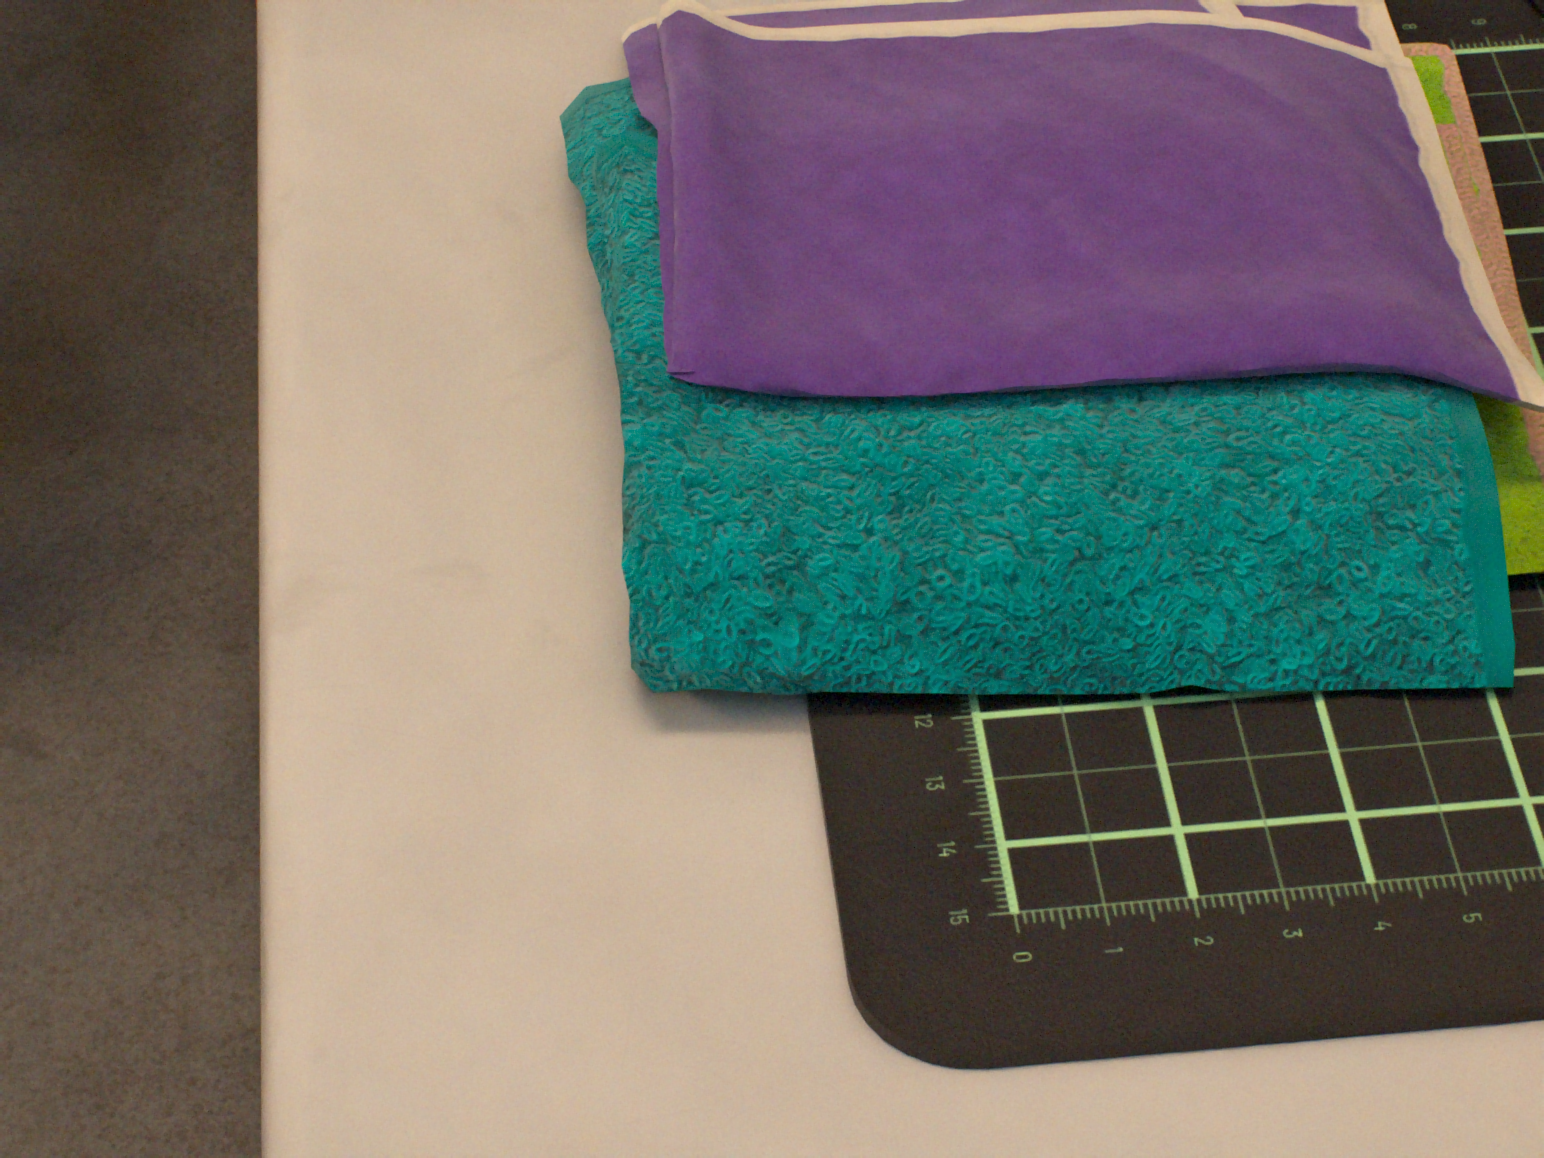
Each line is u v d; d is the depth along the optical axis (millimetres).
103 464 1691
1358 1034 509
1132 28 641
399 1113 502
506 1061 508
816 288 576
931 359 563
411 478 592
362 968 520
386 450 597
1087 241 585
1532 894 523
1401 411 563
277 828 541
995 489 553
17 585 1635
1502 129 649
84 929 1493
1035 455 556
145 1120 1424
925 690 546
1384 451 557
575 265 630
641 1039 510
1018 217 590
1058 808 536
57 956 1483
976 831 533
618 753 549
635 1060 508
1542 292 617
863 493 552
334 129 657
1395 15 673
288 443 600
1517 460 582
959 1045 505
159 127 1870
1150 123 608
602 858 534
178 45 1919
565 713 555
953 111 613
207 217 1818
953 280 579
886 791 539
